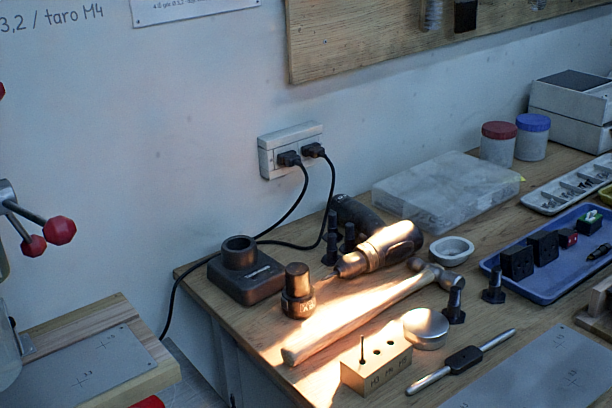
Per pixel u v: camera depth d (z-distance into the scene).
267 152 1.046
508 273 0.967
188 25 0.913
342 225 1.149
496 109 1.450
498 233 1.102
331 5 1.019
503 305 0.921
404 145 1.298
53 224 0.535
